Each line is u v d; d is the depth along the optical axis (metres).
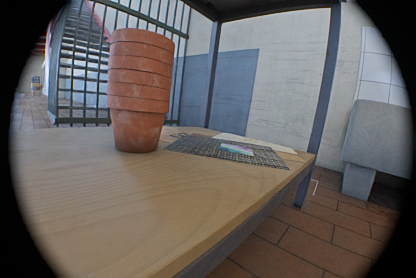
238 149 0.477
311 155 0.560
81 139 0.380
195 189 0.226
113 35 0.286
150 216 0.160
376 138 0.677
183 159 0.342
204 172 0.289
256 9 0.676
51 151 0.277
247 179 0.284
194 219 0.166
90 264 0.099
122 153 0.327
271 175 0.319
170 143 0.461
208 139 0.567
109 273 0.097
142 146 0.340
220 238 0.164
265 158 0.427
